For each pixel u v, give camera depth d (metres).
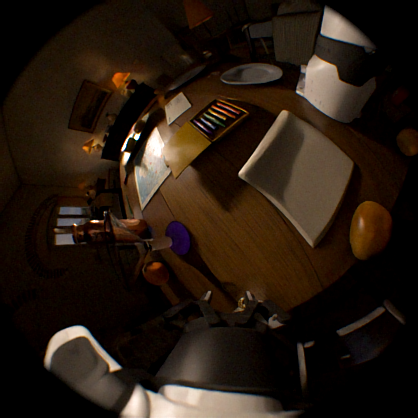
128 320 0.736
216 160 0.208
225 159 0.198
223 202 0.199
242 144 0.180
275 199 0.149
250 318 0.060
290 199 0.136
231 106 0.180
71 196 1.239
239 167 0.184
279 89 0.114
